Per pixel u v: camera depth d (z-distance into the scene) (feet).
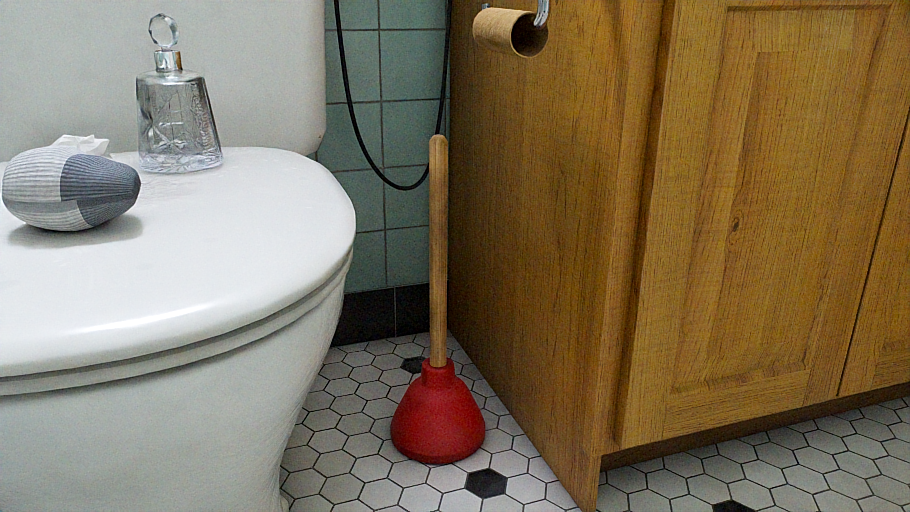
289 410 1.651
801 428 3.240
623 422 2.507
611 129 2.194
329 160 3.524
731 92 2.170
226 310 1.254
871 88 2.353
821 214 2.490
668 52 2.026
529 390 3.063
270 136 2.755
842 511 2.733
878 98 2.368
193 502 1.596
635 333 2.367
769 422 3.196
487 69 3.097
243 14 2.550
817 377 2.789
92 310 1.202
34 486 1.332
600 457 2.610
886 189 2.540
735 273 2.434
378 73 3.454
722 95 2.169
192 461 1.446
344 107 3.455
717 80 2.146
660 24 2.045
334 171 3.560
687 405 2.584
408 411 3.013
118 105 2.525
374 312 3.917
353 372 3.661
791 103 2.250
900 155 2.504
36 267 1.353
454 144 3.637
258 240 1.519
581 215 2.440
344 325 3.880
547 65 2.553
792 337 2.667
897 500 2.796
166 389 1.284
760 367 2.689
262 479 1.826
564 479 2.825
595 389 2.483
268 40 2.614
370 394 3.467
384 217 3.746
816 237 2.523
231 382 1.362
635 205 2.247
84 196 1.468
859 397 3.366
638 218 2.270
